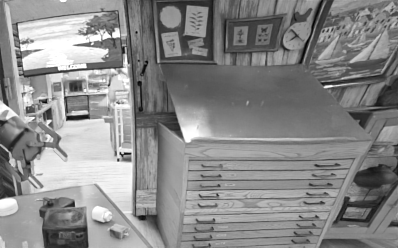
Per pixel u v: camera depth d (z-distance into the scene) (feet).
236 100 5.298
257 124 4.880
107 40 6.567
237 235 5.685
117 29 6.379
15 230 3.596
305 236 5.309
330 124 4.510
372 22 5.457
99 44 6.656
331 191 4.749
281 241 5.496
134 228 3.267
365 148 4.275
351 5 5.385
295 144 4.512
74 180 13.210
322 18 5.523
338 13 5.471
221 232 5.738
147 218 9.109
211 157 5.067
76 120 31.102
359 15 5.436
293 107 4.900
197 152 5.078
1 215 4.016
